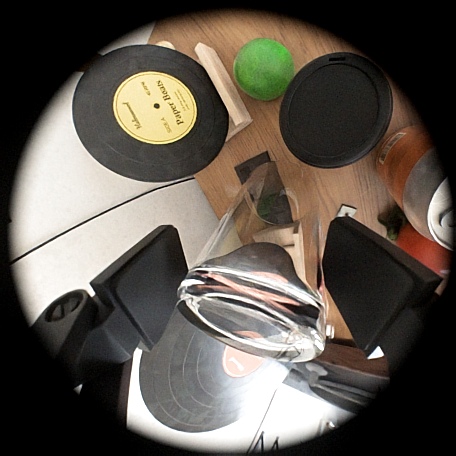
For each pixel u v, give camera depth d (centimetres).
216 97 16.5
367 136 6.5
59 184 16.4
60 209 16.3
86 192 18.8
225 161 24.2
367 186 15.1
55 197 16.0
